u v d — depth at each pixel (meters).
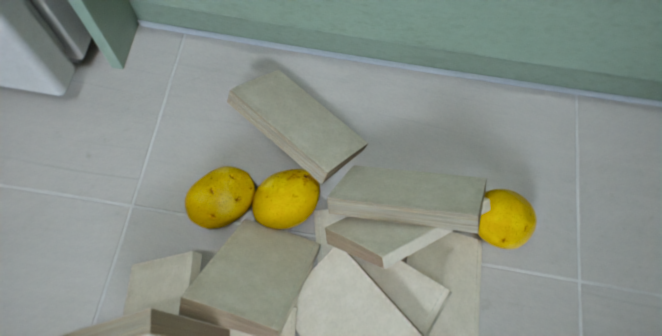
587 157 0.777
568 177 0.765
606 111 0.806
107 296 0.681
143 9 0.792
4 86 0.730
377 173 0.701
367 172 0.706
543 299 0.701
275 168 0.753
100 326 0.501
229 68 0.809
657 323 0.696
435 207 0.607
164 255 0.702
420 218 0.611
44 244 0.702
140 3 0.780
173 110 0.779
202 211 0.667
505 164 0.768
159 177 0.741
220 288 0.567
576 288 0.708
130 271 0.693
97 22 0.702
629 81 0.768
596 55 0.621
